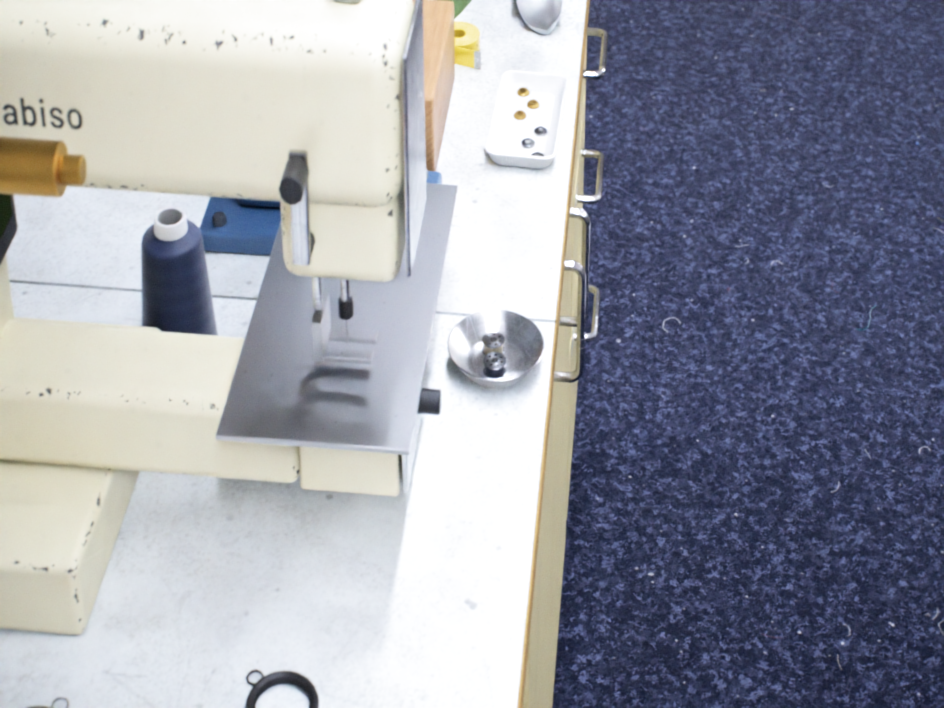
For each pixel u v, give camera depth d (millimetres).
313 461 1364
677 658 2685
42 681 1306
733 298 3360
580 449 3030
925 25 4174
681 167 3689
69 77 1224
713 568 2829
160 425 1360
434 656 1337
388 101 1222
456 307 1657
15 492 1365
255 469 1371
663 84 3936
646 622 2738
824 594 2793
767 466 3012
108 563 1398
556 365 2157
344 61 1208
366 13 1229
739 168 3693
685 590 2791
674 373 3189
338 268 1287
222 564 1401
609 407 3114
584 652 2689
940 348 3265
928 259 3473
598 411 3105
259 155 1240
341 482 1371
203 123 1232
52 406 1359
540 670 2073
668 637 2716
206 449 1366
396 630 1355
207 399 1354
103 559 1375
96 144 1245
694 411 3113
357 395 1354
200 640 1341
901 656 2701
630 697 2625
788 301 3358
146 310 1544
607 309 3323
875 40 4113
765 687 2647
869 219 3569
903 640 2725
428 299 1446
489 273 1698
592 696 2625
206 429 1358
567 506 2744
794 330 3292
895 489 2978
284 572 1397
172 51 1213
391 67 1214
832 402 3142
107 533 1383
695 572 2821
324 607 1370
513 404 1556
